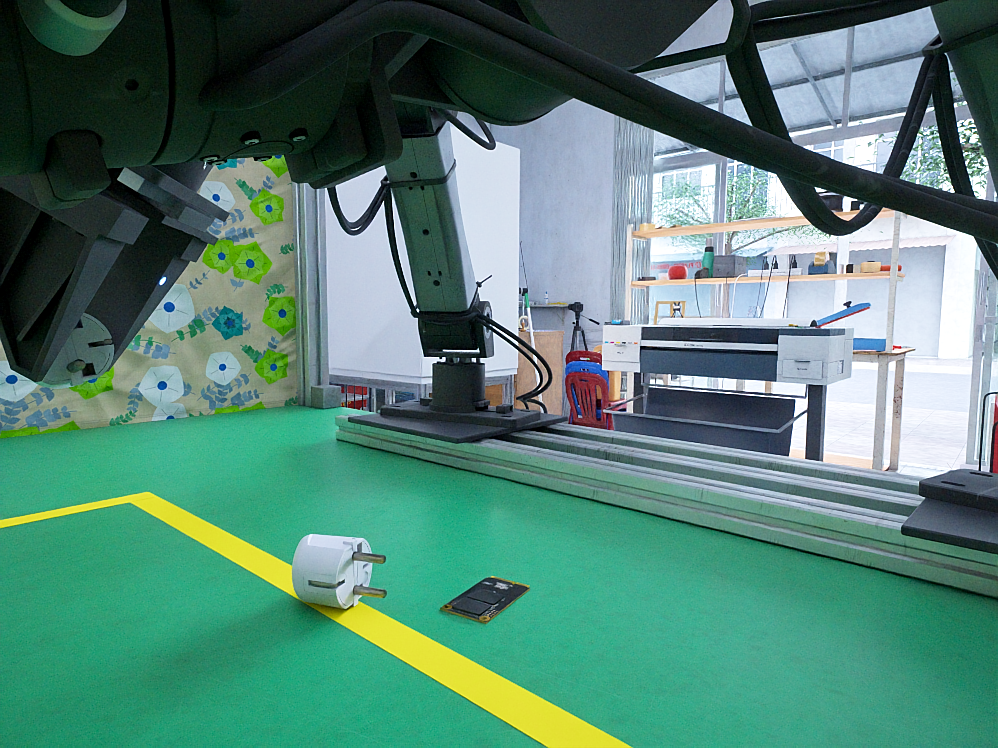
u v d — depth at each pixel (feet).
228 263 3.310
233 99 0.377
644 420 9.599
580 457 1.893
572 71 0.406
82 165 0.361
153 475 2.057
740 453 1.988
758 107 0.617
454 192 2.056
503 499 1.799
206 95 0.378
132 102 0.359
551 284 20.125
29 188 0.855
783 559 1.375
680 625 1.079
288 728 0.810
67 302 0.896
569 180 19.451
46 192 0.399
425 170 1.942
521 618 1.098
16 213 0.921
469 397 2.412
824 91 19.029
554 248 19.964
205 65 0.371
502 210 9.134
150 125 0.378
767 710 0.853
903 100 19.013
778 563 1.353
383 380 8.712
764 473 1.733
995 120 1.044
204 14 0.357
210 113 0.397
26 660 0.973
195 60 0.365
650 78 17.595
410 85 0.619
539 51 0.409
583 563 1.341
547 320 20.314
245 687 0.898
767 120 0.630
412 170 1.950
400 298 8.292
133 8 0.333
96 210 0.867
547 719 0.827
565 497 1.823
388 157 0.484
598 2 0.494
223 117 0.404
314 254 3.565
